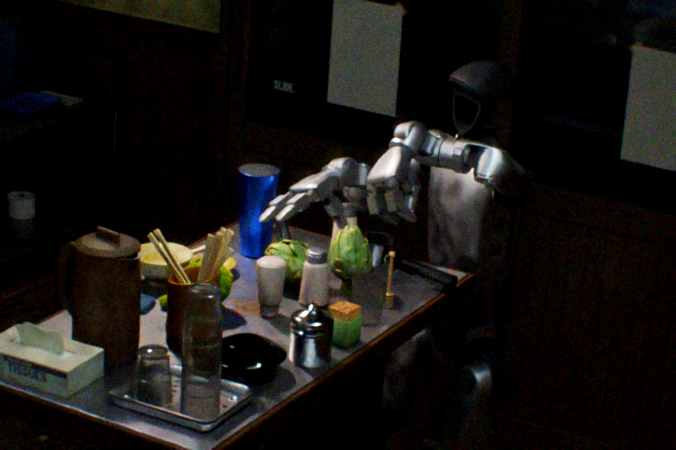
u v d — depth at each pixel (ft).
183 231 17.169
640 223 15.021
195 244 12.257
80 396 9.931
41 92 16.792
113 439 9.650
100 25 16.931
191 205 17.039
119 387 9.940
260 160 16.632
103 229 10.243
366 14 15.693
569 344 15.708
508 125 15.231
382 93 15.828
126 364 10.366
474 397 12.318
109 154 17.025
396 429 12.141
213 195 16.895
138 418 9.729
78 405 9.824
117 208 17.239
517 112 15.327
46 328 10.764
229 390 10.066
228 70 16.467
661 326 15.217
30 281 17.031
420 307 11.470
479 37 32.385
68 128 16.216
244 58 16.374
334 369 10.502
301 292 11.340
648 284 15.174
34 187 17.657
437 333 12.668
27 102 16.429
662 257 15.042
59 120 16.063
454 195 12.196
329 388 10.463
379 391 16.621
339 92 16.044
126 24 16.777
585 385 15.726
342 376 10.582
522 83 15.256
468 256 12.236
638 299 15.258
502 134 15.282
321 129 26.466
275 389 10.189
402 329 11.198
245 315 11.151
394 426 12.100
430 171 12.526
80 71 17.277
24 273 17.208
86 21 17.002
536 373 15.941
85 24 17.111
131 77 16.989
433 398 16.391
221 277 11.018
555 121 27.669
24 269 17.303
